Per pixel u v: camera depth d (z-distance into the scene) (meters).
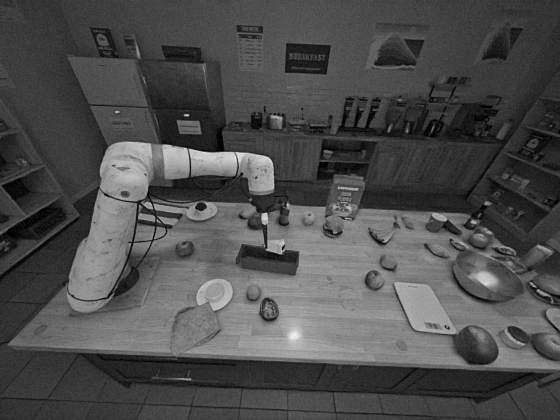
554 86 2.437
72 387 1.327
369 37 2.762
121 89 2.518
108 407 1.259
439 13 2.608
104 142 3.416
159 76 2.428
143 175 0.570
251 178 0.780
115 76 2.439
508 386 1.121
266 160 0.758
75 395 1.297
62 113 2.741
